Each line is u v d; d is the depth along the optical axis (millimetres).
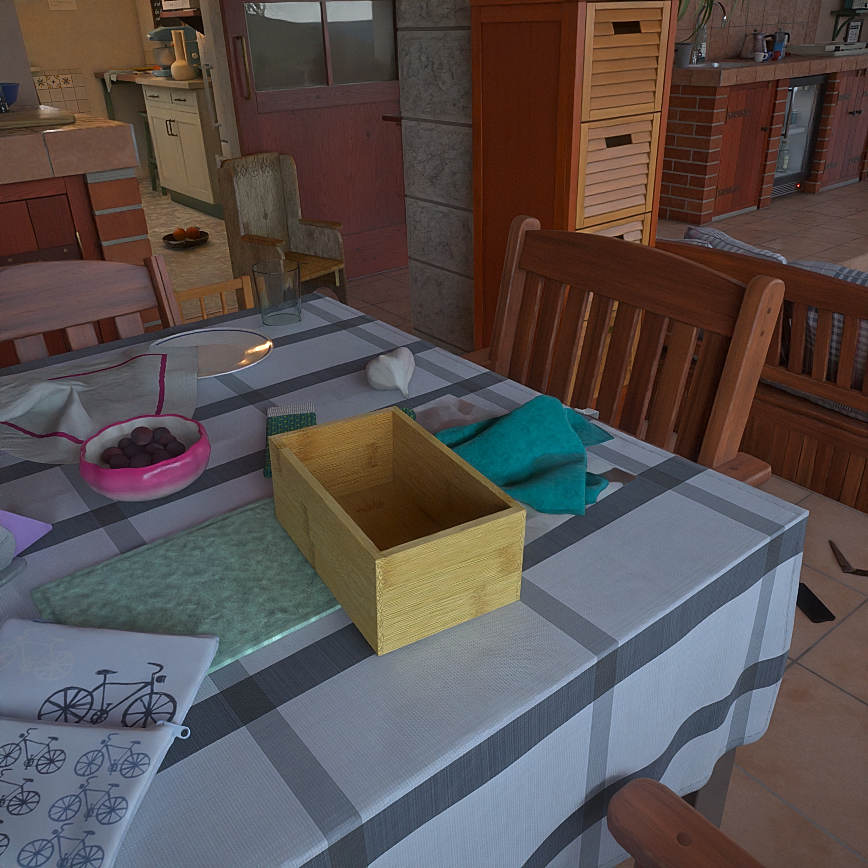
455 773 535
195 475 806
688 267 1140
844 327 2081
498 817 584
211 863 462
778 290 1053
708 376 1138
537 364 1425
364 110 3880
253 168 3484
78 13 6438
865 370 2092
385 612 585
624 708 662
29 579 710
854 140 5802
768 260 2182
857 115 5705
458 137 2441
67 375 1124
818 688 1583
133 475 764
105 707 554
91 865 446
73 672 580
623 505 786
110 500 825
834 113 5507
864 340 2061
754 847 1288
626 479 828
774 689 852
